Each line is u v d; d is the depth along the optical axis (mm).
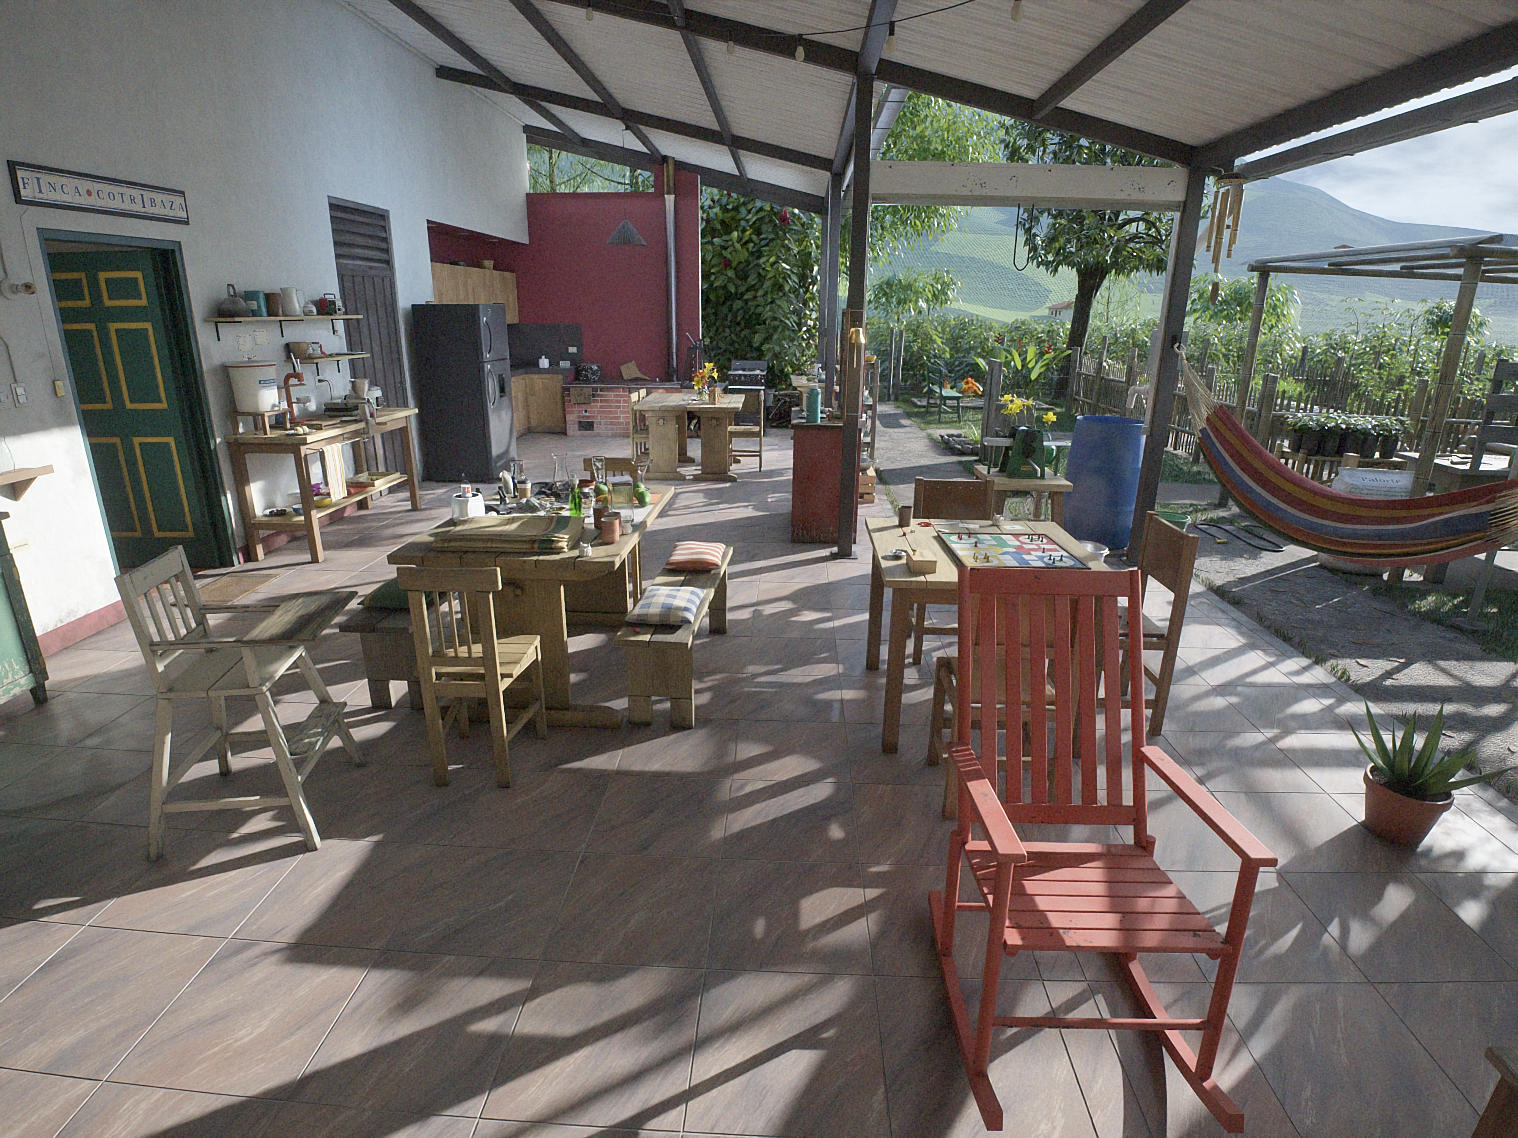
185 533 5088
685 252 10763
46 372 3744
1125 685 3555
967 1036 1791
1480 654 4040
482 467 7737
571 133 9878
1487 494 2649
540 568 2945
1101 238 11804
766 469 8635
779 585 4981
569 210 10649
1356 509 3341
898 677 2985
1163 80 3847
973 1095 1711
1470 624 4371
